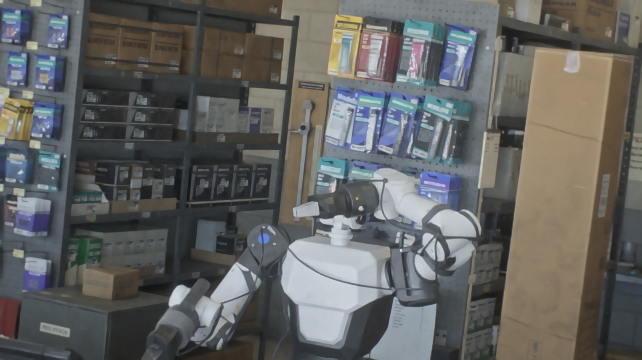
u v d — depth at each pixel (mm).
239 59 7018
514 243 4853
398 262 3628
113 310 5531
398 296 3606
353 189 3521
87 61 5964
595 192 4748
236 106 7055
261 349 7563
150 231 6561
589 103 4749
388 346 4806
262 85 7219
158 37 6410
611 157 4882
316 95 9355
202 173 6846
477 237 3405
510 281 4857
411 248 3452
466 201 4835
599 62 4737
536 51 4831
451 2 4849
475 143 4816
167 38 6476
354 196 3512
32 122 5896
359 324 3663
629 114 6418
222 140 6958
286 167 9474
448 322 4875
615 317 8434
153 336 3317
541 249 4812
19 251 5803
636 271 8005
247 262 3780
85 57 5947
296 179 9438
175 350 3395
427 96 4702
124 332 5616
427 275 3544
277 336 9555
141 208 6425
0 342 3290
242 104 7635
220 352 7212
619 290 7853
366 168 4862
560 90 4793
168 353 3345
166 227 7146
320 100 9341
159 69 6450
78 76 5882
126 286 5841
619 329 8424
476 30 4752
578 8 5630
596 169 4740
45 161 5915
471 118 4821
